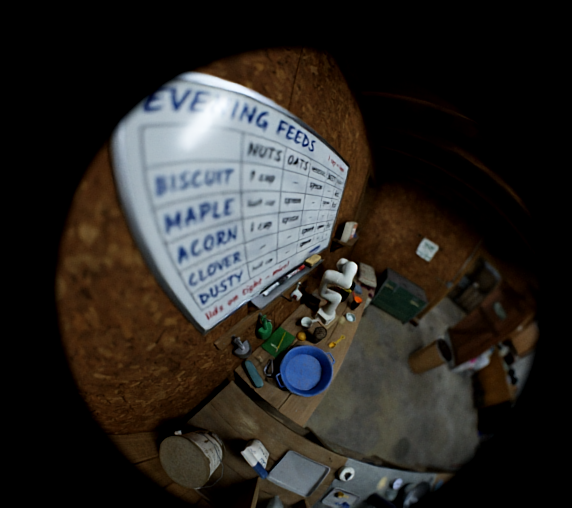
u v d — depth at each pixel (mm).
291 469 223
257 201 261
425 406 854
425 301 1600
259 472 144
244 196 225
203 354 359
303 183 343
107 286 64
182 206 135
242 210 244
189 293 229
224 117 73
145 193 70
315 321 932
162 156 57
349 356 1545
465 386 825
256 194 246
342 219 909
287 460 262
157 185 79
